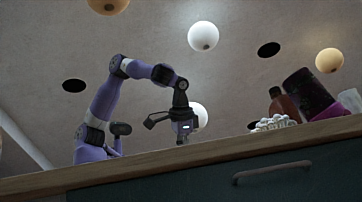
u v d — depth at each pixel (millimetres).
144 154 743
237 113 4504
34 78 3420
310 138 728
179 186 722
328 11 3282
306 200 685
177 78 950
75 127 4211
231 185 713
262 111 4557
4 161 4199
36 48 3113
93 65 3396
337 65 3387
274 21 3282
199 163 738
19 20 2846
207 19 3138
